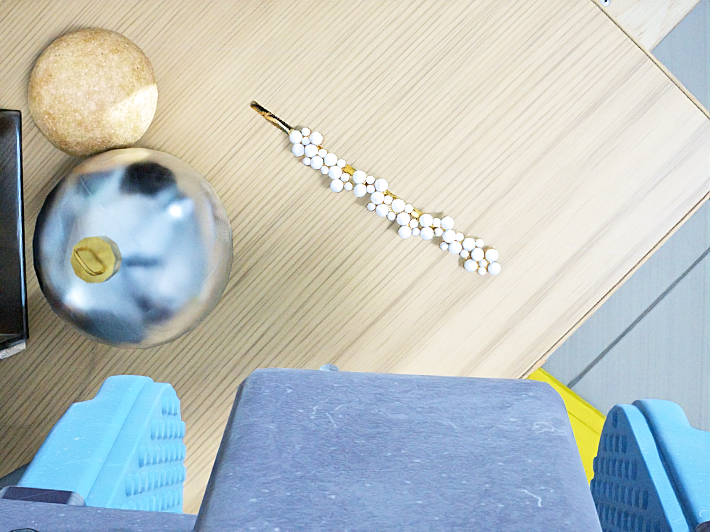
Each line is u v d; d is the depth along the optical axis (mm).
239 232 363
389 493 88
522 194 350
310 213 360
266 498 87
